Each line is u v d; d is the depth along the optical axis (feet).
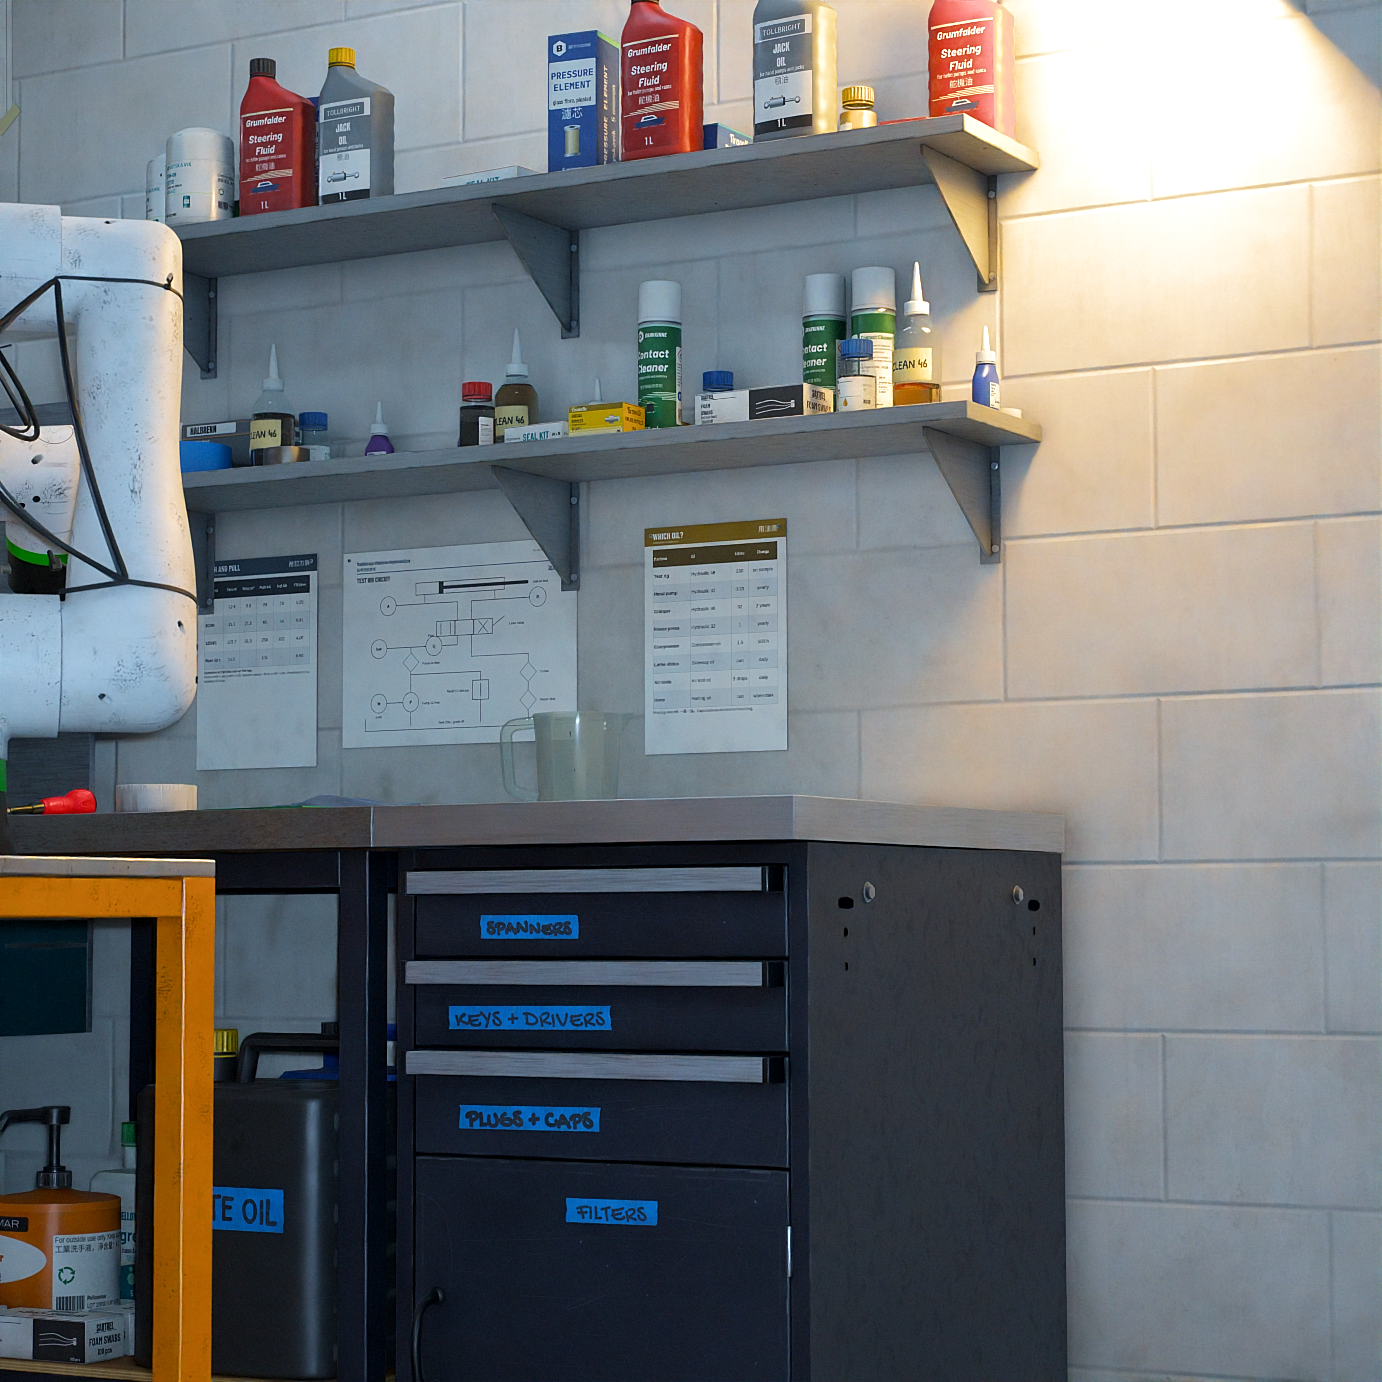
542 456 13.023
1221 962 12.174
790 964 10.592
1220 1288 12.092
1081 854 12.491
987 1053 11.779
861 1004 10.888
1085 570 12.560
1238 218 12.334
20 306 9.906
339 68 13.976
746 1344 10.583
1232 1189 12.094
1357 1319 11.819
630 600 13.604
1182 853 12.281
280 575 14.542
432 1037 11.291
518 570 13.892
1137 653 12.428
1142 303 12.512
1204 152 12.423
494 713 13.907
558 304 13.751
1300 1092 11.985
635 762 13.539
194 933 9.631
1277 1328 11.970
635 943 10.897
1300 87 12.242
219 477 13.849
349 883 11.555
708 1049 10.729
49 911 9.216
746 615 13.306
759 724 13.242
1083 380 12.617
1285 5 12.294
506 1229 11.084
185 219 14.122
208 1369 9.585
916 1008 11.266
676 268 13.596
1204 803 12.250
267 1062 14.409
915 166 12.714
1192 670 12.309
